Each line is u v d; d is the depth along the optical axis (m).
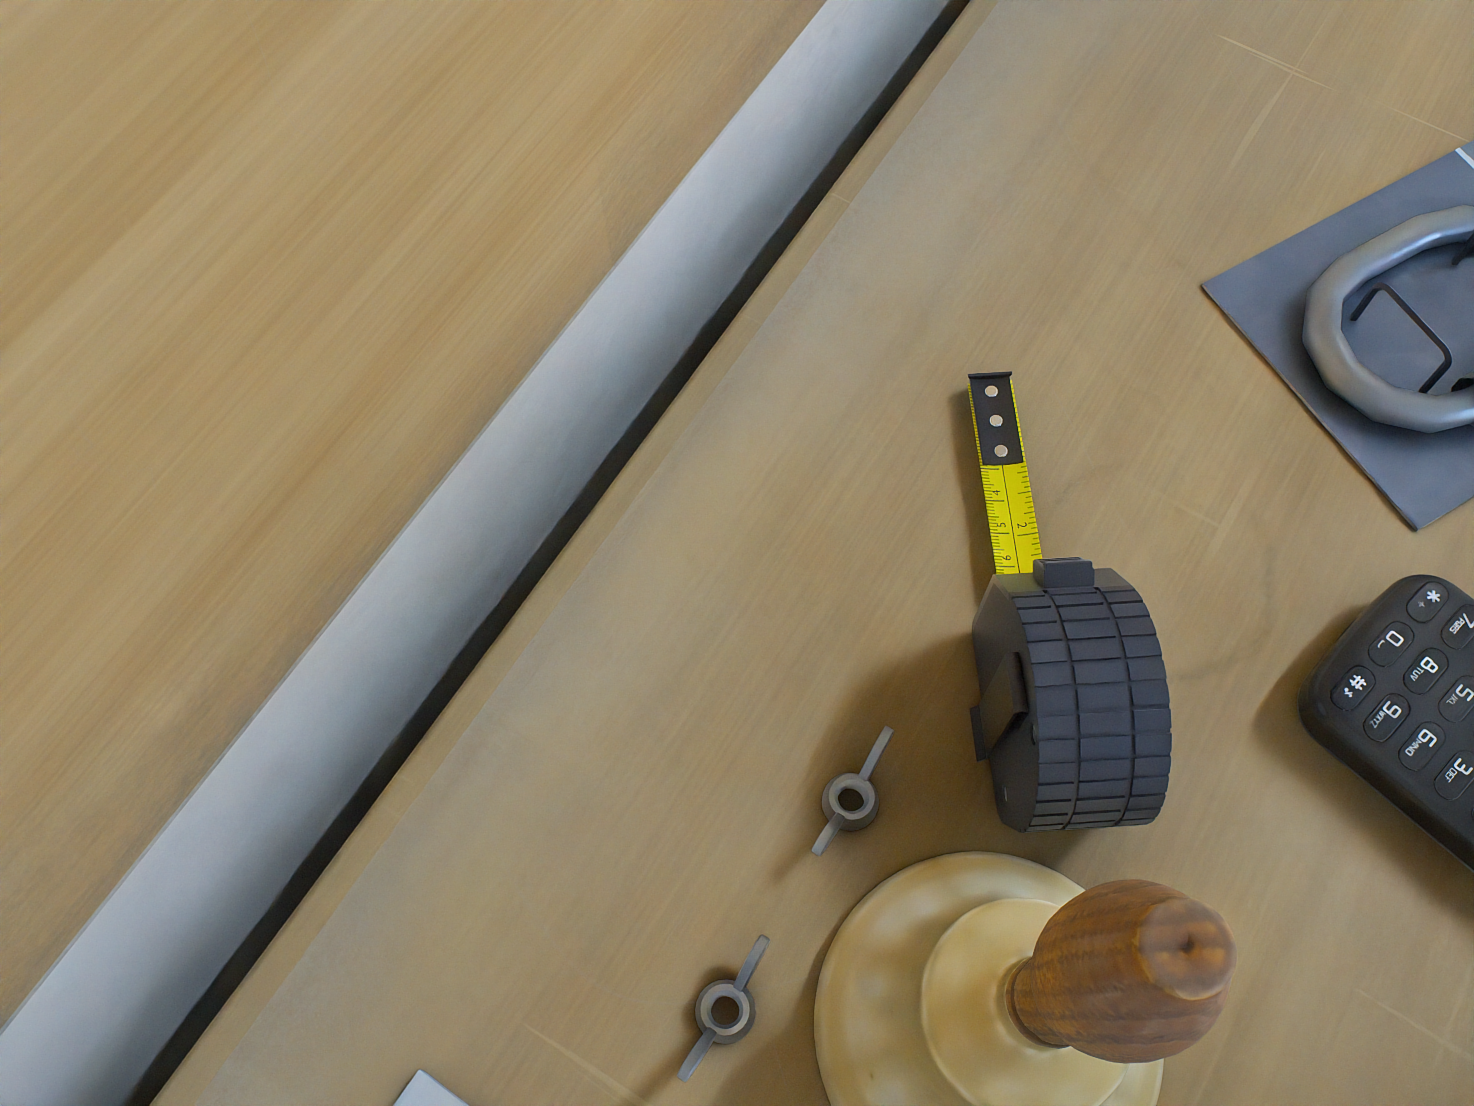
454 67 0.217
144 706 0.230
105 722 0.222
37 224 0.159
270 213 0.195
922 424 0.384
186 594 0.224
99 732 0.222
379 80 0.202
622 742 0.346
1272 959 0.323
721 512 0.373
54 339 0.170
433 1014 0.318
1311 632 0.357
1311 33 0.446
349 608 0.321
